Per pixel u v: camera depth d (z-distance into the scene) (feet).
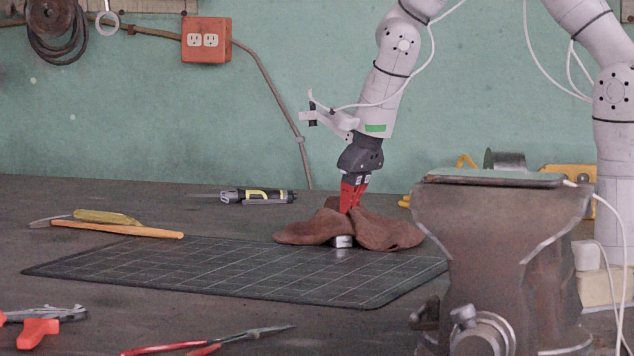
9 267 7.972
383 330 6.664
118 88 11.614
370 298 7.290
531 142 10.807
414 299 7.331
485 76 10.846
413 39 8.547
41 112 11.812
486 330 5.214
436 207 5.536
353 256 8.408
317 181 11.266
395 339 6.496
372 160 8.844
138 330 6.589
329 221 8.803
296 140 11.204
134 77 11.569
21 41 11.795
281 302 7.229
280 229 9.361
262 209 10.172
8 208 10.039
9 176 11.681
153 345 6.195
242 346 6.334
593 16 8.222
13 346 6.235
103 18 11.536
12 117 11.885
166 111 11.528
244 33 11.296
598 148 8.147
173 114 11.515
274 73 11.266
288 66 11.232
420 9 8.568
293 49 11.208
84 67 11.673
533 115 10.783
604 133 8.086
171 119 11.524
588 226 9.616
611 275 7.130
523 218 5.425
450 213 5.501
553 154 10.774
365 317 6.922
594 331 6.663
